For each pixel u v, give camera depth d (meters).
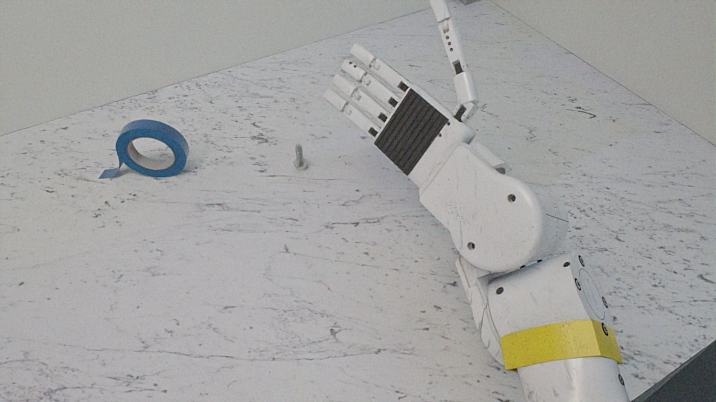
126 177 0.712
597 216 0.659
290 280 0.595
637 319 0.558
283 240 0.635
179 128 0.785
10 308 0.572
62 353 0.535
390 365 0.524
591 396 0.360
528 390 0.392
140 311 0.568
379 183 0.702
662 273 0.599
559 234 0.444
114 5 0.734
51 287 0.590
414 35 0.969
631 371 0.518
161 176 0.711
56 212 0.669
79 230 0.648
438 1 0.486
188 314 0.565
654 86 0.802
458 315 0.562
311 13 0.909
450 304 0.572
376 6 0.971
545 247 0.427
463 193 0.427
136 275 0.601
